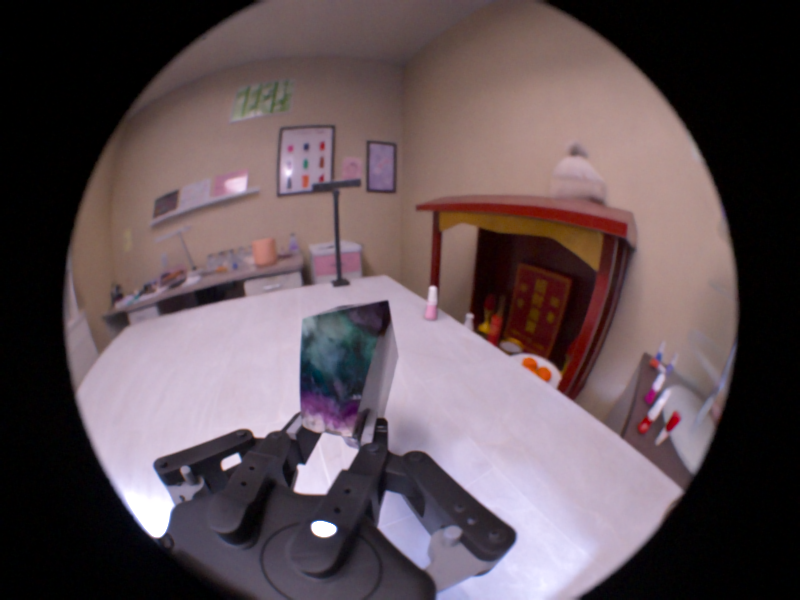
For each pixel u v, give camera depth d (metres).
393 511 0.138
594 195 0.406
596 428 0.182
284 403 0.257
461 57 0.646
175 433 0.144
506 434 0.215
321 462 0.184
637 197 0.313
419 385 0.308
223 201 1.125
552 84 0.363
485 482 0.161
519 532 0.097
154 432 0.121
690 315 0.188
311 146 1.273
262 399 0.256
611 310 0.443
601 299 0.298
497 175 0.864
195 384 0.245
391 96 1.309
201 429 0.173
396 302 0.604
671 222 0.210
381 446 0.081
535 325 0.789
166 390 0.205
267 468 0.050
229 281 0.931
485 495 0.147
